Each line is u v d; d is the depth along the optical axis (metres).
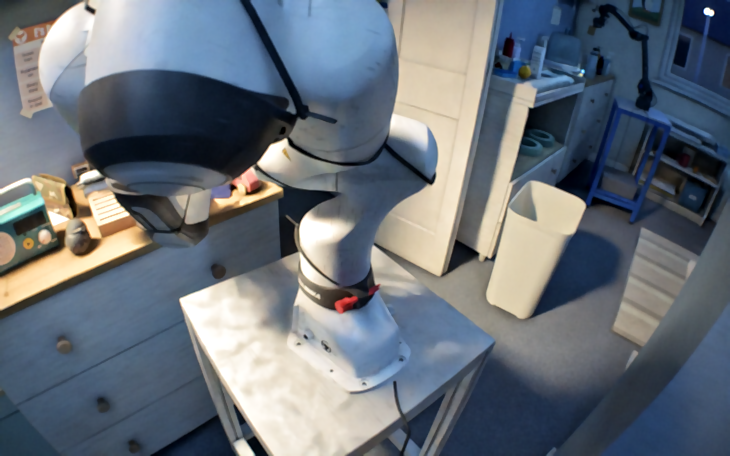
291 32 0.216
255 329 0.680
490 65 1.368
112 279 0.690
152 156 0.161
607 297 1.827
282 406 0.557
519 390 1.366
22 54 0.654
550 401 1.320
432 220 1.797
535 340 1.581
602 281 1.935
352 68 0.229
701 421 0.396
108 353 0.742
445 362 0.649
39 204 0.613
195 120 0.162
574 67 2.374
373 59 0.233
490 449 1.163
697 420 0.401
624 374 0.795
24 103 0.710
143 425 0.900
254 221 0.909
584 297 1.823
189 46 0.159
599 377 1.406
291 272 0.816
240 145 0.187
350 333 0.588
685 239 2.378
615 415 0.634
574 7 2.896
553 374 1.428
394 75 0.268
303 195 2.457
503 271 1.629
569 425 1.227
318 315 0.605
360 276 0.594
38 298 0.573
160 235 0.502
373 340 0.594
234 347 0.641
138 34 0.151
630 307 1.757
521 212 1.798
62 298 0.618
